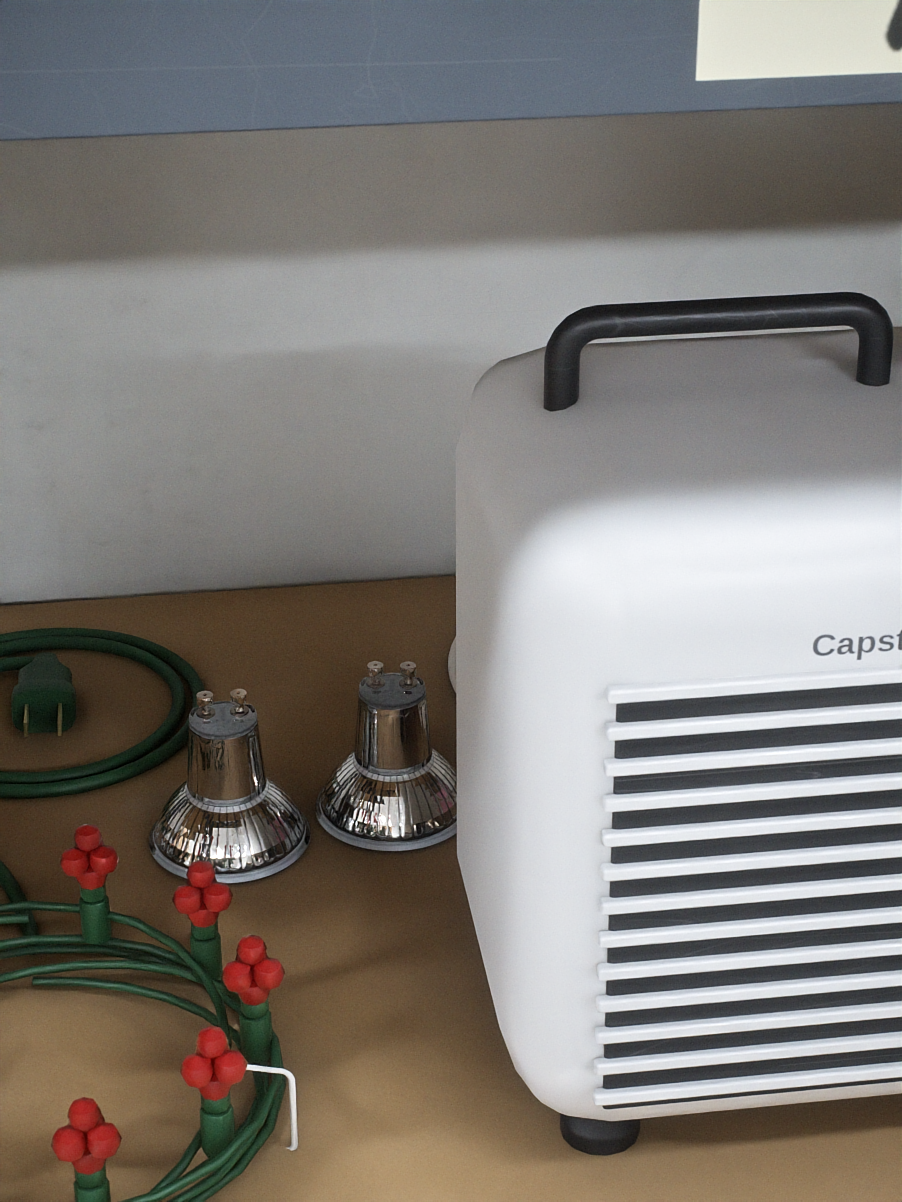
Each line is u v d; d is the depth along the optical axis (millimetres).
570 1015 634
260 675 925
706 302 626
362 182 939
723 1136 679
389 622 964
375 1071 706
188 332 959
